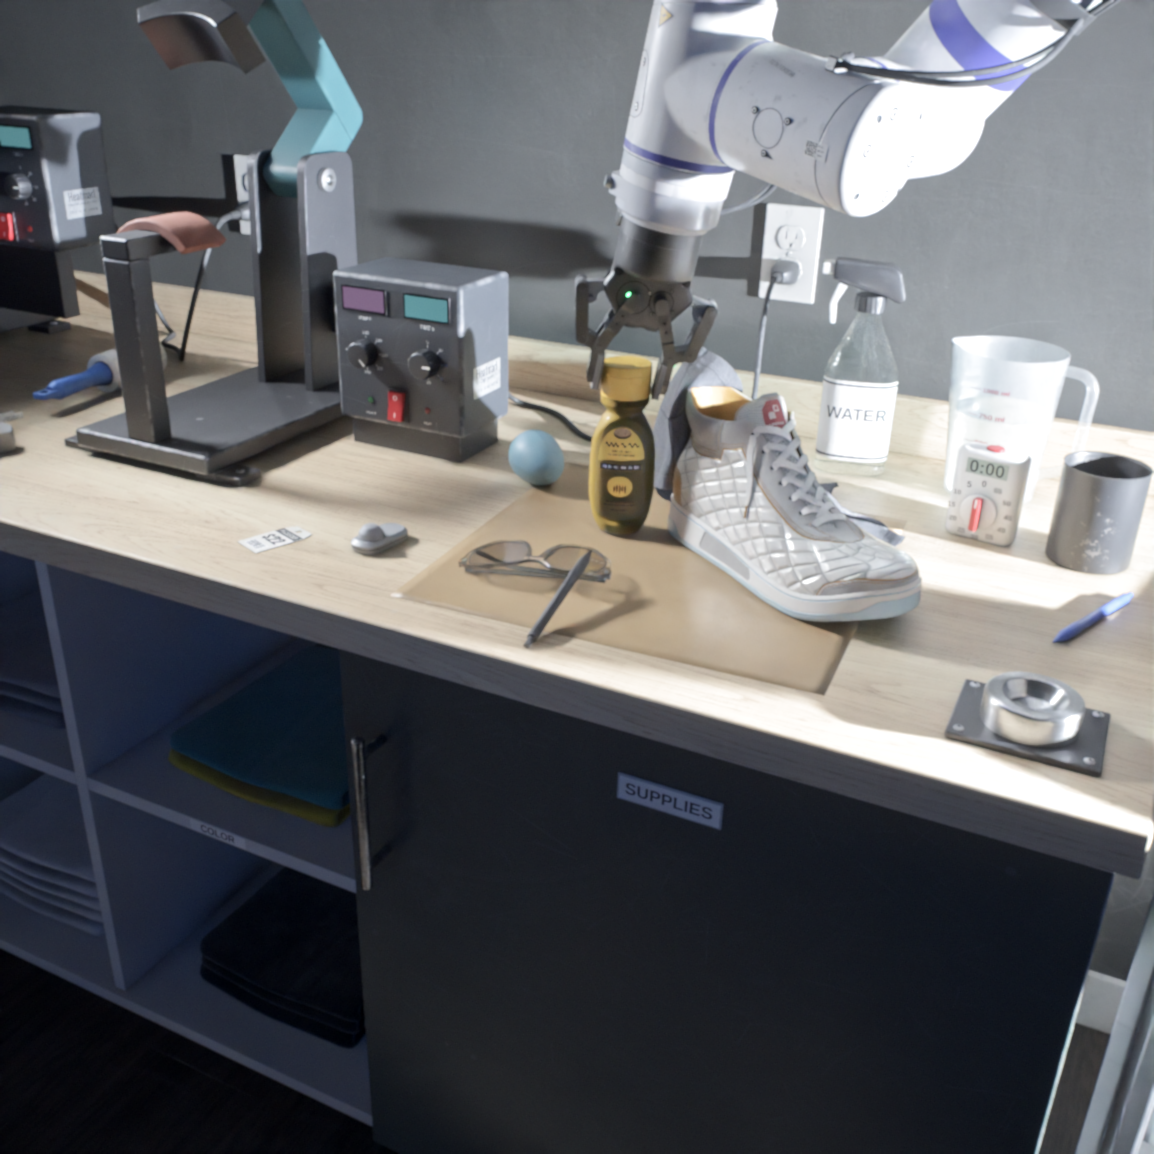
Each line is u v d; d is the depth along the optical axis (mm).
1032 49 918
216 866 1671
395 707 1086
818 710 914
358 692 1101
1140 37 1219
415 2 1564
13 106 1672
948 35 933
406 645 1020
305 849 1295
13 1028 1630
